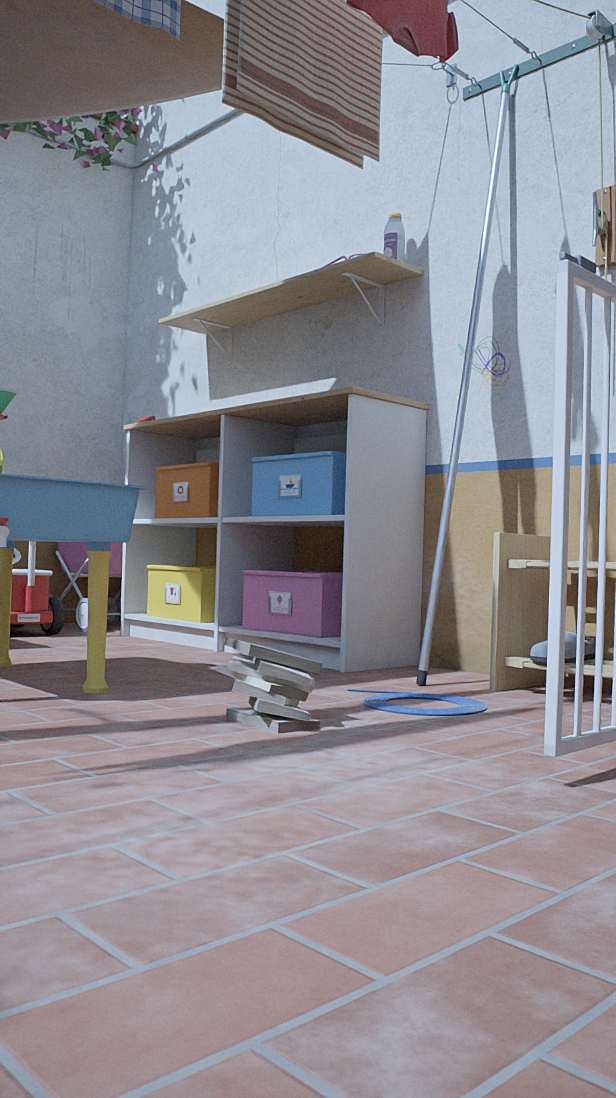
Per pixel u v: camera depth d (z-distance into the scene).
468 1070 0.559
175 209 3.915
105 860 0.935
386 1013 0.632
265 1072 0.551
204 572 3.138
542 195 2.520
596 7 2.397
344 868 0.937
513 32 2.603
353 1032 0.604
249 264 3.511
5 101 2.709
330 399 2.684
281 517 2.800
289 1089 0.534
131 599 3.495
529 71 2.553
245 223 3.538
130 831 1.038
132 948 0.725
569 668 2.134
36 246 3.856
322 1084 0.540
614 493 2.336
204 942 0.743
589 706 2.073
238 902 0.834
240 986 0.666
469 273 2.708
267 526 3.170
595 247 2.369
